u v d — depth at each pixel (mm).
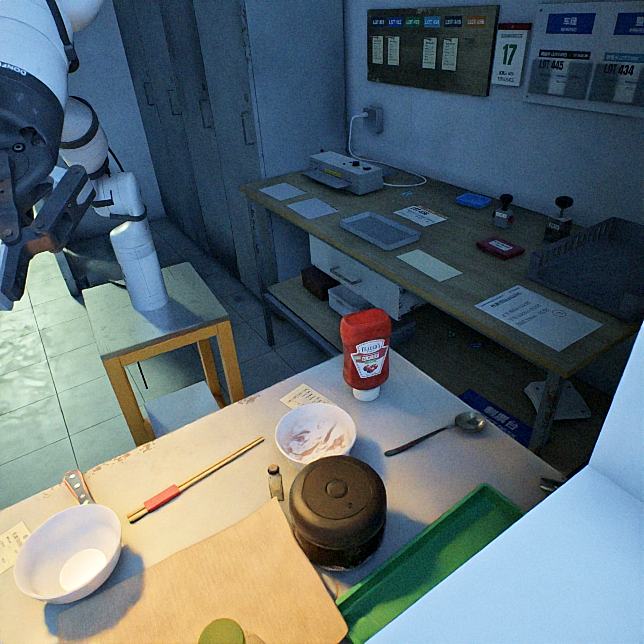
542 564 239
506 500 642
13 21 350
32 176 324
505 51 1383
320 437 779
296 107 1951
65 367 2209
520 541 249
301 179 1873
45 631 564
